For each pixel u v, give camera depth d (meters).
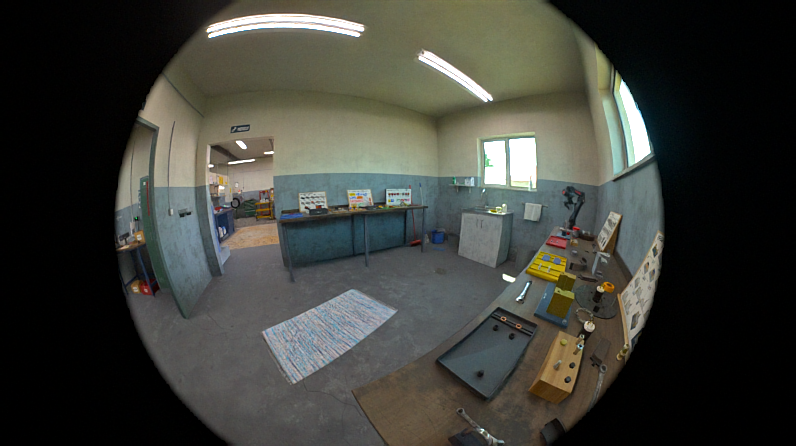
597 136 0.906
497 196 2.779
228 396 0.378
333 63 1.555
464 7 0.556
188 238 1.253
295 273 2.357
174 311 0.767
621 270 0.317
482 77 1.703
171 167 0.809
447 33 0.988
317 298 1.811
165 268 0.679
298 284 2.066
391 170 3.298
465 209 2.850
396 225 3.593
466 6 0.536
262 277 2.110
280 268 2.466
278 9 0.418
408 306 1.730
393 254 3.218
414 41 1.198
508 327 0.325
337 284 2.152
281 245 2.463
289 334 1.194
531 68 1.093
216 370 0.521
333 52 1.326
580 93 0.932
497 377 0.199
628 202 0.322
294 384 0.722
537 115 1.764
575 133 1.300
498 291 1.826
